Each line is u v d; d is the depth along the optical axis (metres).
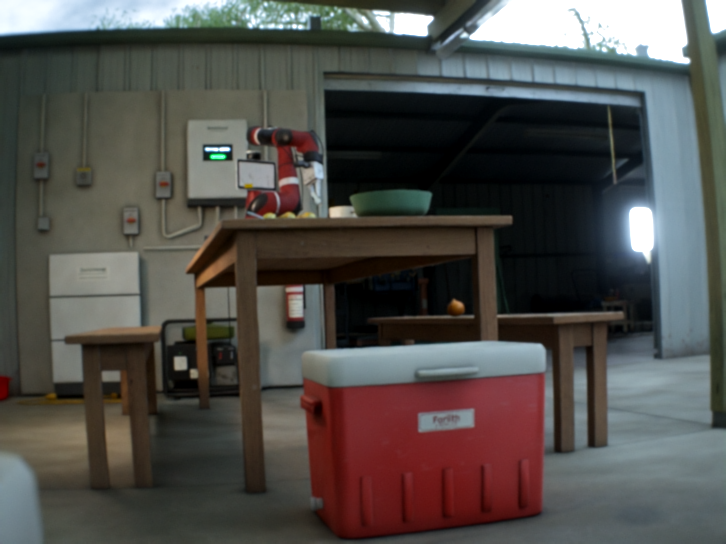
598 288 13.456
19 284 5.246
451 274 12.858
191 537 1.822
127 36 5.417
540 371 1.910
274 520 1.988
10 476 0.475
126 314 5.232
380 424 1.809
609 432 3.066
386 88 6.096
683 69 6.552
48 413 4.297
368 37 5.845
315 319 5.794
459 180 12.894
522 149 11.892
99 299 5.192
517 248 13.164
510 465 1.884
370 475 1.800
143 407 2.394
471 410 1.862
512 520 1.883
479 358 1.869
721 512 1.723
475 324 2.552
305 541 1.788
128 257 5.253
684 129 6.666
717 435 2.743
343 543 1.763
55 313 5.113
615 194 13.680
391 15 28.951
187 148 5.430
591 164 12.827
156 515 2.032
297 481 2.473
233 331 5.210
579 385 4.925
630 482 2.168
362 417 1.799
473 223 2.474
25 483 0.498
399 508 1.815
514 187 13.203
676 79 6.678
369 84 6.065
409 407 1.826
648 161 6.616
